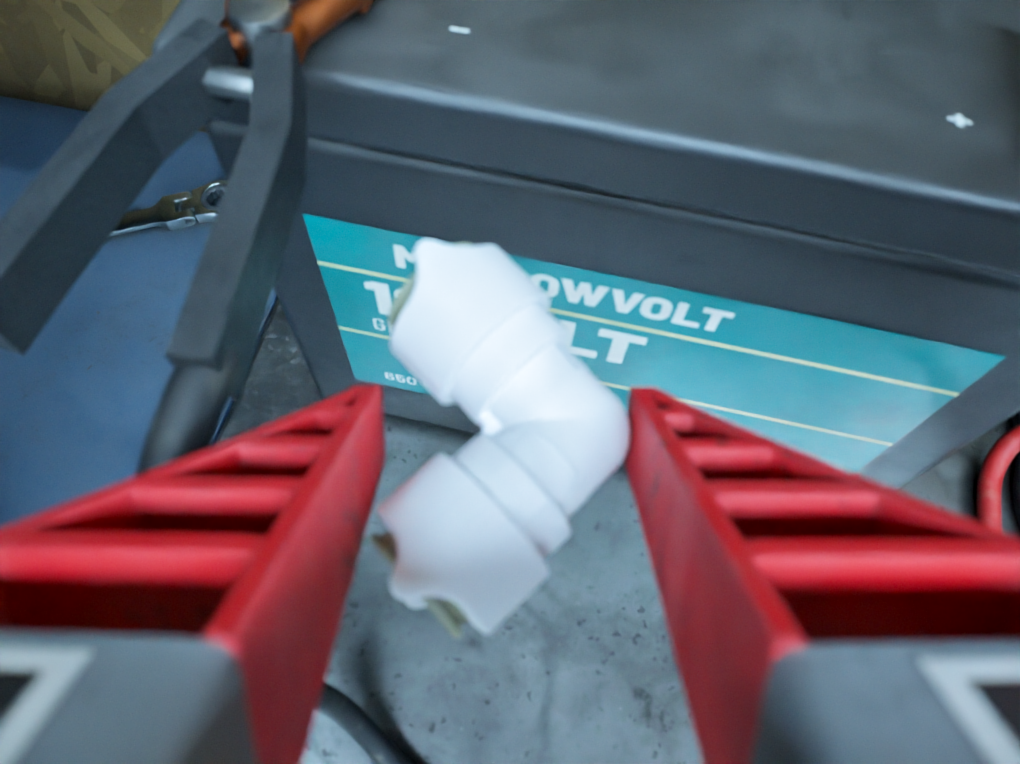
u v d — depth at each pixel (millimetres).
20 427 402
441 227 195
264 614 60
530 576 101
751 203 159
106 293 442
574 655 280
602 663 279
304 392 327
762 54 162
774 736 52
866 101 156
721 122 152
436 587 94
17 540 68
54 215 117
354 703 247
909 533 76
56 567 67
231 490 79
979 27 169
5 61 496
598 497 308
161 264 453
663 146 152
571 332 226
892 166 148
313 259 223
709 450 91
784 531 80
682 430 105
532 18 165
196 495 80
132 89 129
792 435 252
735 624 62
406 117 160
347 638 281
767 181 153
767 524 80
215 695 50
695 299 197
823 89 157
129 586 68
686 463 86
